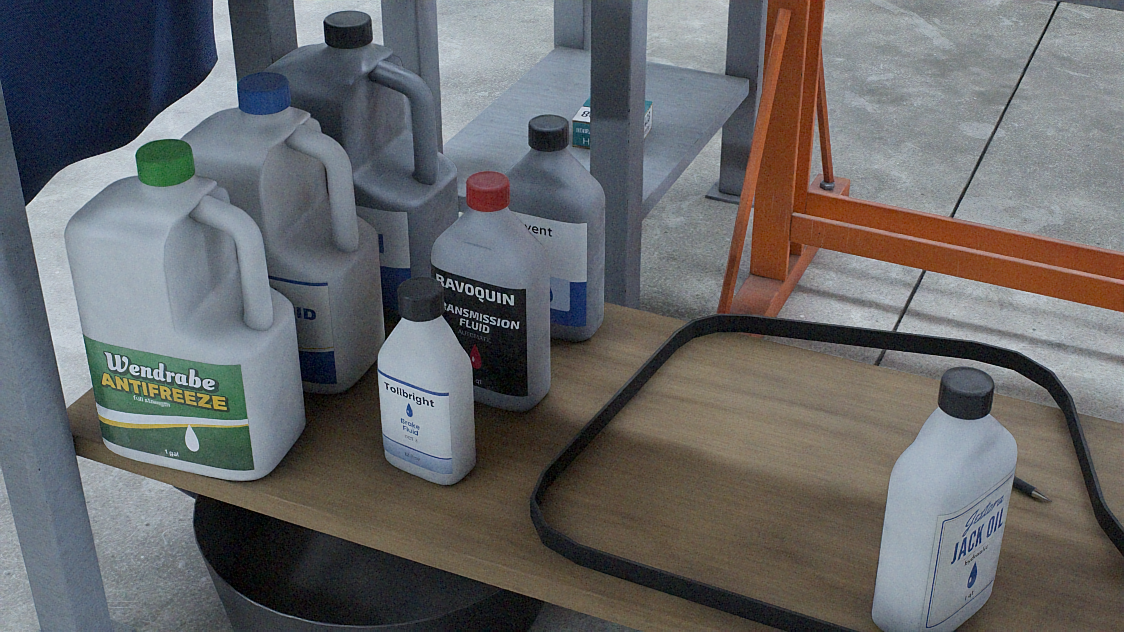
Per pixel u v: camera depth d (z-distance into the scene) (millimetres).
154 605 1670
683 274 2227
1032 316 2132
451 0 3092
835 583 1325
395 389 1403
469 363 1393
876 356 2054
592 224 1560
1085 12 3035
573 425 1512
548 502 1416
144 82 1635
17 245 1363
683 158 2090
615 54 1804
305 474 1451
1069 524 1386
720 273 2229
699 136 2138
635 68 1819
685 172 2484
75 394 1992
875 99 2706
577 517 1398
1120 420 1935
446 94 2729
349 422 1517
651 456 1471
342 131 1562
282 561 1722
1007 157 2524
